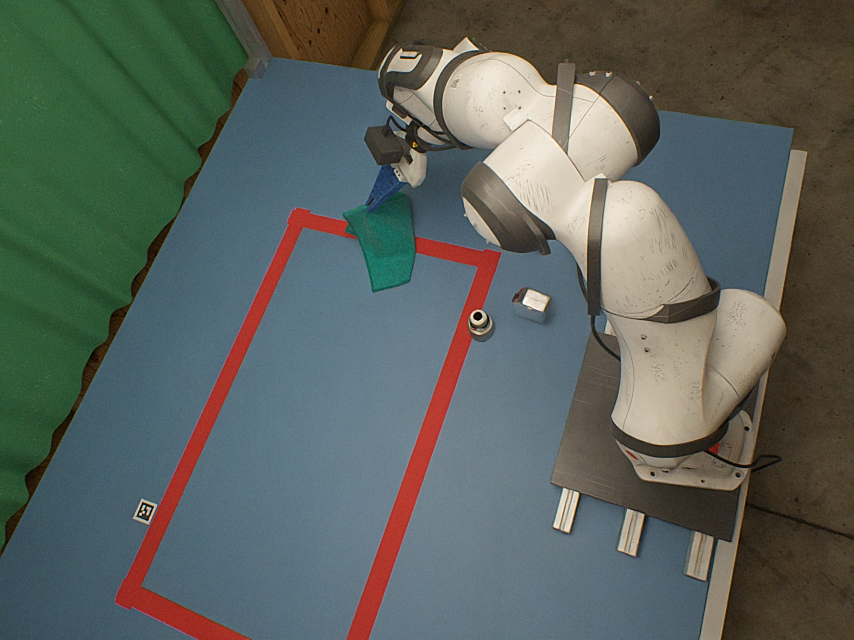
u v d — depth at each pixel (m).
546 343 1.188
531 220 0.603
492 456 1.130
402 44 0.913
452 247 1.305
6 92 1.054
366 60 2.455
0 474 1.251
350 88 1.527
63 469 1.299
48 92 1.112
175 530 1.200
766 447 1.687
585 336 1.177
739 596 1.574
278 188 1.458
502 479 1.112
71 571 1.212
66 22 1.117
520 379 1.172
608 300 0.624
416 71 0.785
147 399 1.320
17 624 1.195
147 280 1.436
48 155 1.164
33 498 1.288
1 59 1.023
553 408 1.140
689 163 1.266
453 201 1.347
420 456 1.157
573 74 0.618
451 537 1.093
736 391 0.705
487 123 0.649
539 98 0.638
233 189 1.484
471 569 1.067
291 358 1.286
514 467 1.115
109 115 1.262
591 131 0.592
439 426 1.170
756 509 1.638
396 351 1.244
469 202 0.627
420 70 0.777
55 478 1.295
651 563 1.015
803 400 1.712
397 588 1.080
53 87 1.122
